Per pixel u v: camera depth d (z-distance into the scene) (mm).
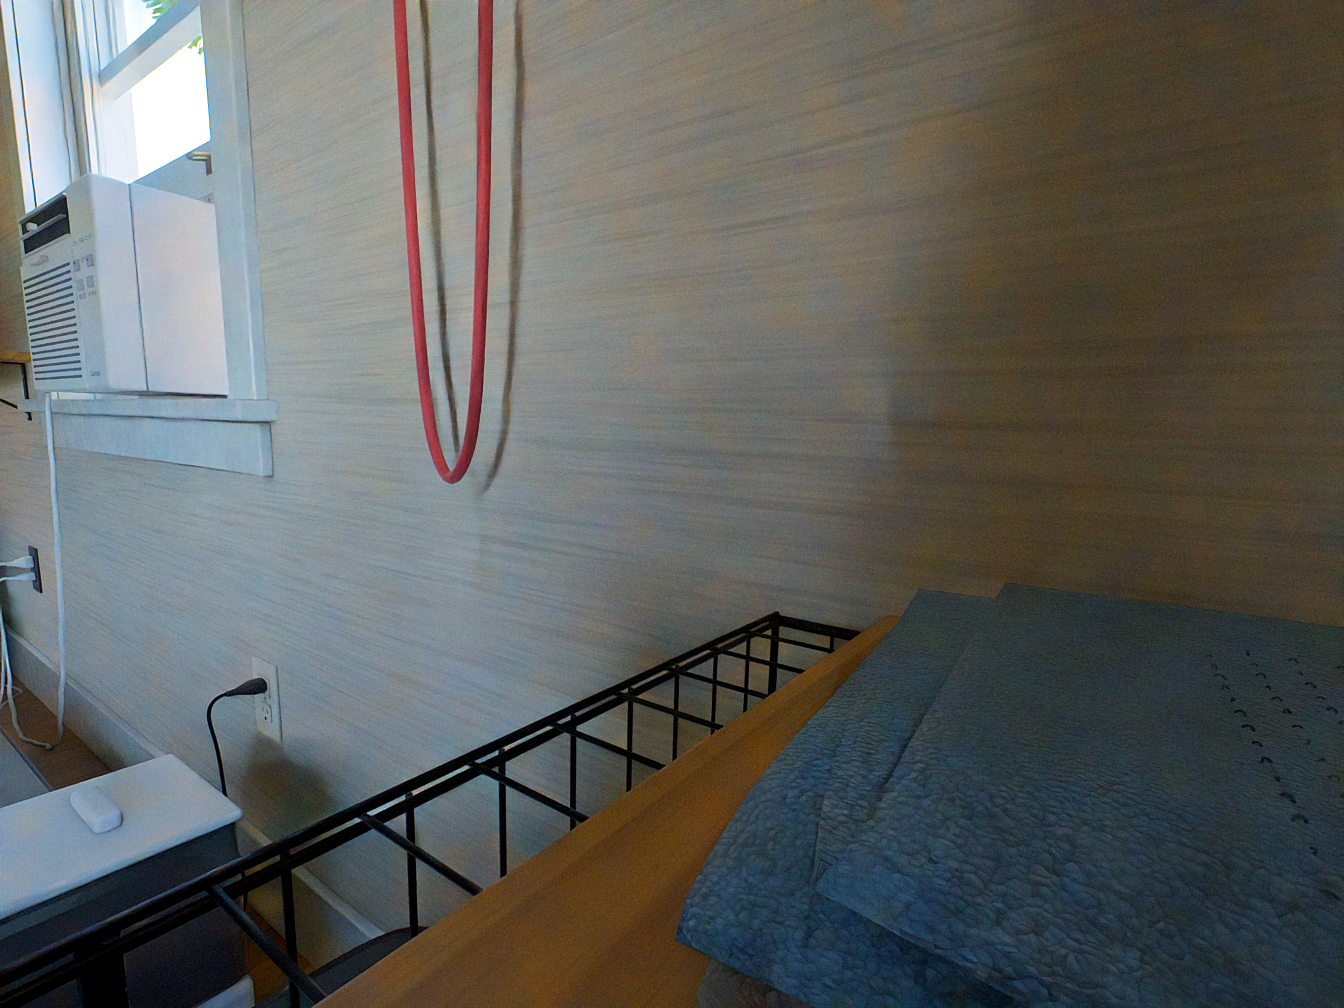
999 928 80
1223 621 213
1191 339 297
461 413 601
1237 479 293
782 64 392
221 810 647
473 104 548
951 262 351
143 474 1101
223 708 1010
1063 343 325
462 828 674
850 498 397
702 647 335
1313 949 78
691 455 460
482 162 470
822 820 101
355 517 727
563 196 502
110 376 919
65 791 671
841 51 372
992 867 89
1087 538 329
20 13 1233
